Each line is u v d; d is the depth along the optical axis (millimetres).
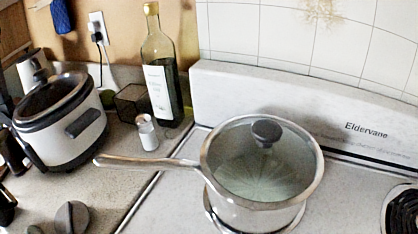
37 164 346
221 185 253
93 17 525
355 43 312
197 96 462
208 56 464
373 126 325
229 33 410
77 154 389
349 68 345
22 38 722
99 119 438
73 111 356
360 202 319
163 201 358
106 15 509
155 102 466
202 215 335
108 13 502
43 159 352
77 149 385
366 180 355
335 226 294
